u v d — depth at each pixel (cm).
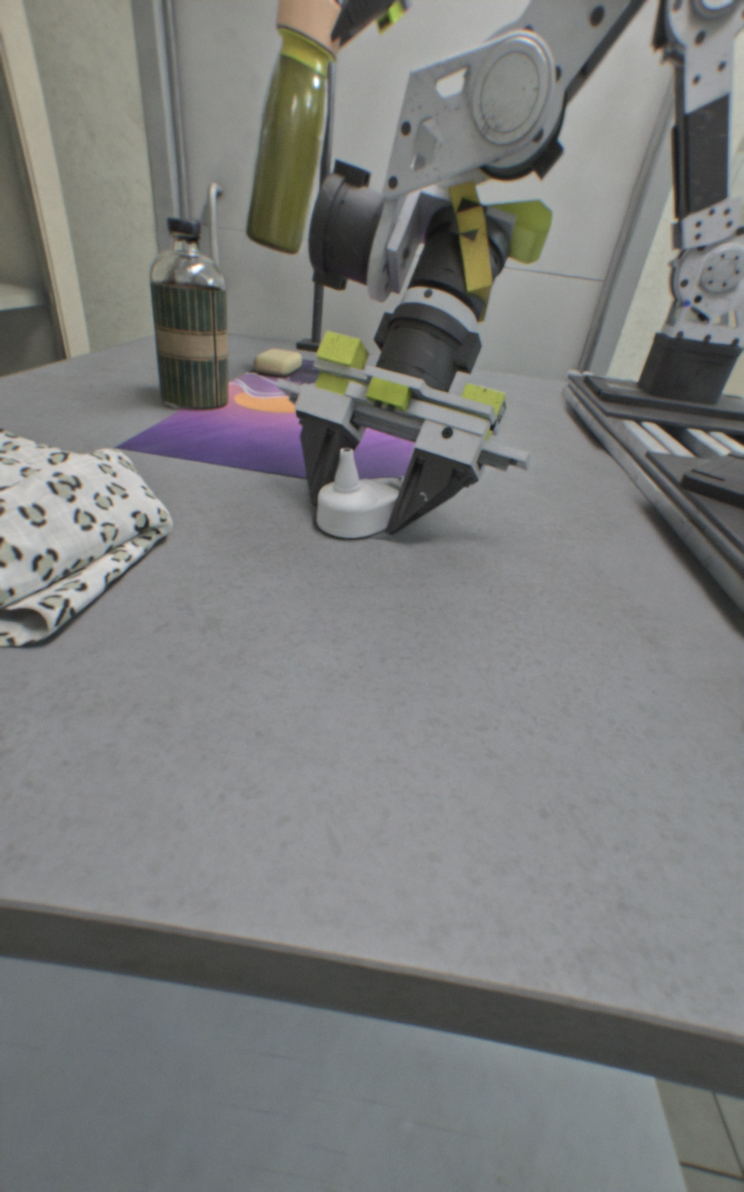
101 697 23.5
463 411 37.1
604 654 30.5
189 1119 57.6
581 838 20.5
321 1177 55.5
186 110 100.5
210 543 35.7
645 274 103.5
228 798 20.1
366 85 96.4
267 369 76.8
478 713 25.4
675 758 24.5
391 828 19.9
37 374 64.4
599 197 101.5
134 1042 62.0
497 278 109.6
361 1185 55.4
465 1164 57.4
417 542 39.3
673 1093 83.1
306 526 39.4
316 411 39.9
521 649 30.0
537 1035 17.3
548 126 31.9
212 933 16.3
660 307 106.1
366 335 117.5
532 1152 58.8
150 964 17.6
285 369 76.5
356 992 17.1
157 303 54.1
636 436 57.4
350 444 41.8
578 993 16.2
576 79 34.8
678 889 19.3
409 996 16.9
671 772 23.8
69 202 106.0
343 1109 59.4
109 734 21.9
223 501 41.3
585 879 19.1
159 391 64.5
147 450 48.0
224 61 96.6
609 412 62.4
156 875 17.5
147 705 23.4
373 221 37.1
